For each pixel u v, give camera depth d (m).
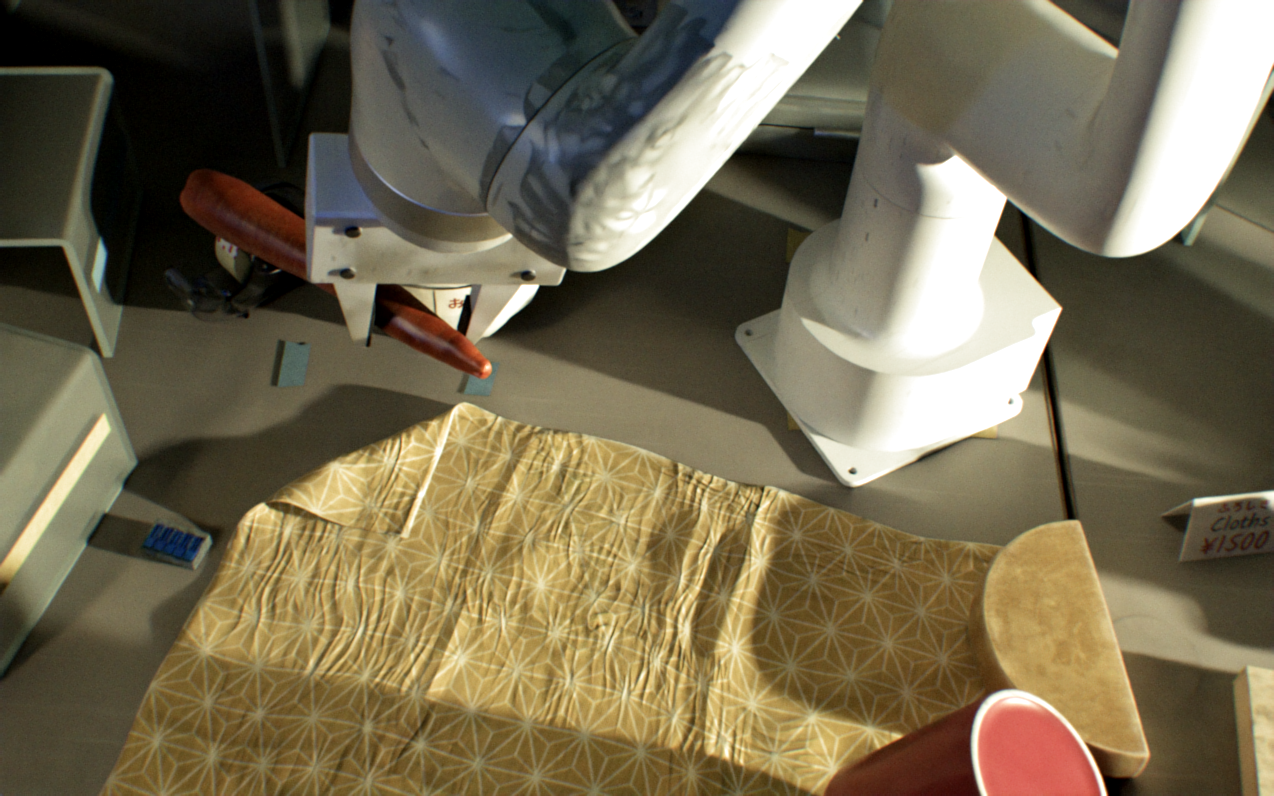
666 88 0.422
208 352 0.849
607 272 0.909
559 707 0.721
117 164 0.862
